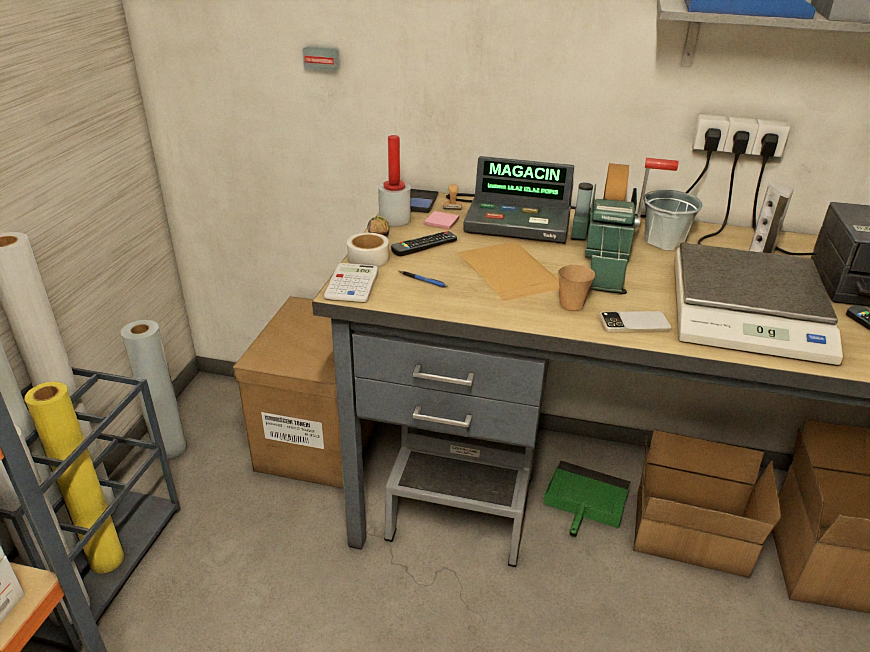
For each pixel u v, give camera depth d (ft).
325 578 6.581
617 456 8.039
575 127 6.430
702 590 6.567
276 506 7.300
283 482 7.583
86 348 6.985
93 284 6.950
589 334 4.954
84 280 6.814
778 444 7.776
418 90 6.577
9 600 4.310
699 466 7.150
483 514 7.274
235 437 8.155
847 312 5.224
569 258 5.912
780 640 6.158
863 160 6.025
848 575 6.203
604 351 4.891
